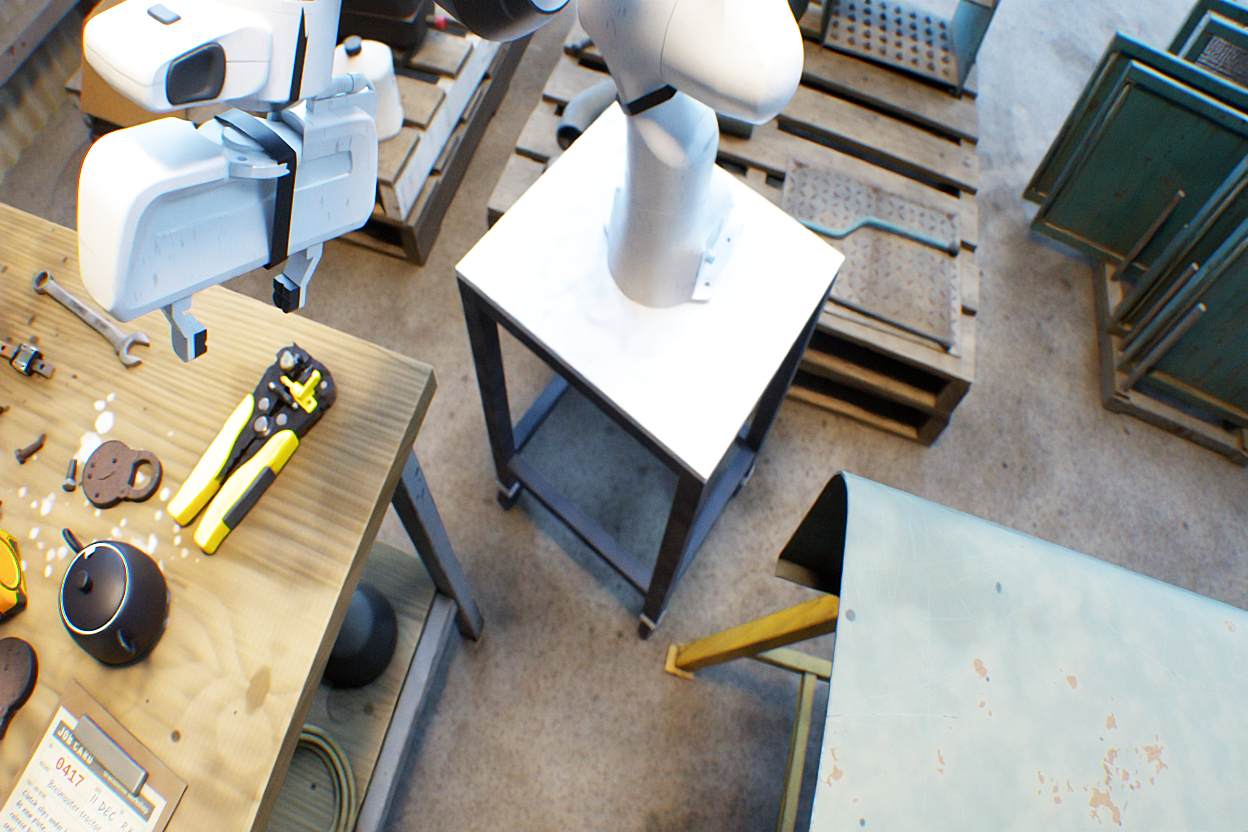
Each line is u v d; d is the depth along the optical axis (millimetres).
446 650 1461
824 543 778
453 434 1667
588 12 703
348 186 448
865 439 1718
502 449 1364
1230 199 1383
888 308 1523
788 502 1640
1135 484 1704
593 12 698
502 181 1617
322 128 404
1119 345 1796
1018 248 2017
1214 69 1597
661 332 950
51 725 572
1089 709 499
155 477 677
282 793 1072
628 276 951
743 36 639
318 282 1827
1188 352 1646
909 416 1727
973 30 1757
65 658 603
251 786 574
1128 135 1631
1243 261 1388
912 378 1602
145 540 659
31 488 671
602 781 1371
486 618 1495
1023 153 2200
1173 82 1476
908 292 1544
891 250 1593
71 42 2058
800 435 1714
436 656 1198
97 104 1713
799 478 1667
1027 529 1638
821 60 1869
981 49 2424
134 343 750
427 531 983
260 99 330
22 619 613
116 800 552
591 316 955
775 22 638
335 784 1076
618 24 687
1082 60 2473
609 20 690
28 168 1971
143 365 741
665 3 658
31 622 613
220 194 359
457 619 1368
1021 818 459
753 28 636
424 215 1782
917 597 540
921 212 1650
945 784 470
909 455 1706
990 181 2128
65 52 2054
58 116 2071
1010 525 1641
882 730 487
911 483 1675
